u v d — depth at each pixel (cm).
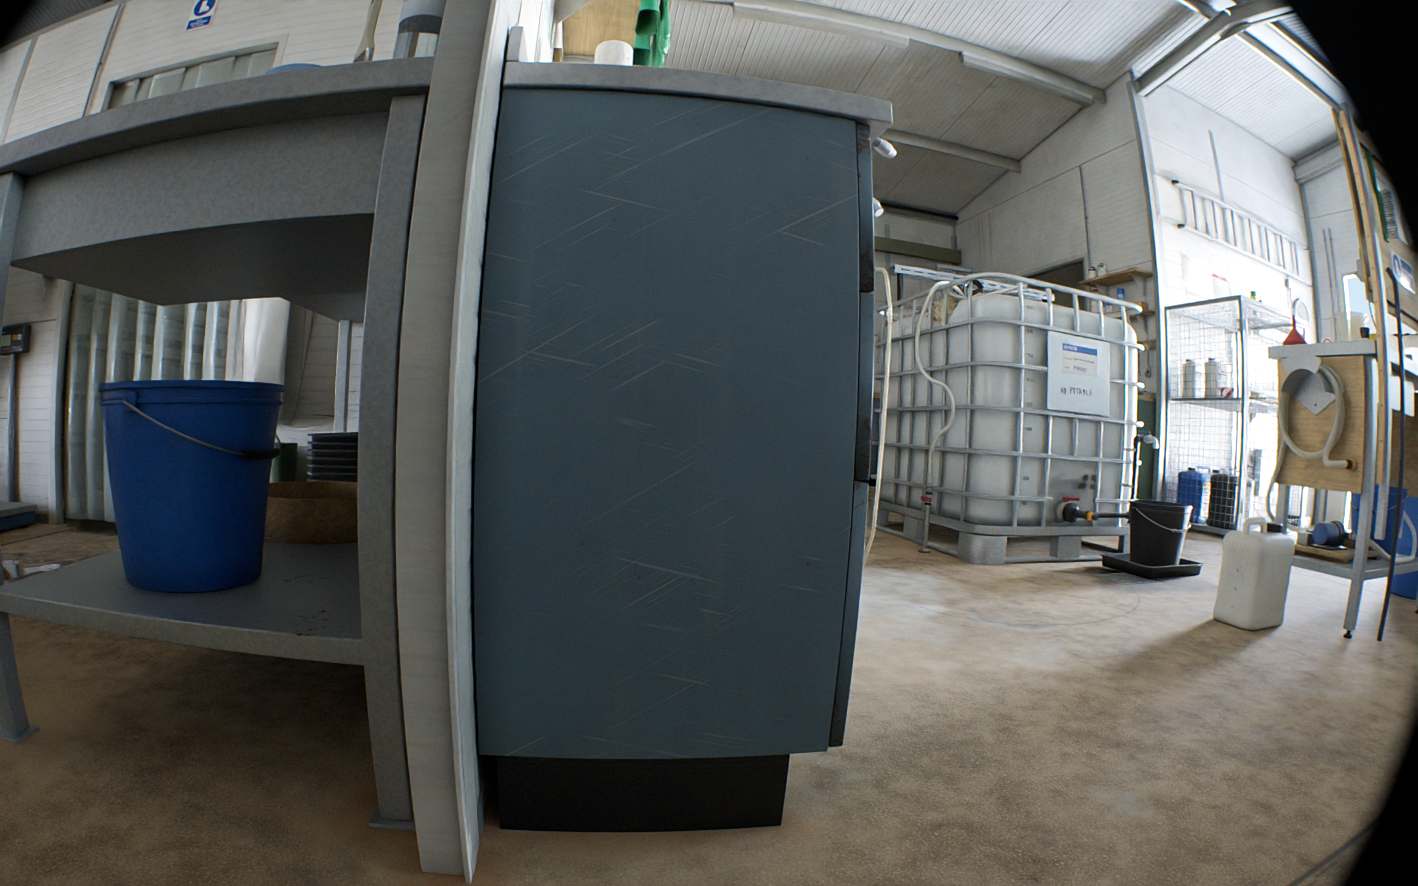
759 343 71.5
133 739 76.2
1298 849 49.2
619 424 70.7
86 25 202.4
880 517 369.9
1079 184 473.9
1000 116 492.2
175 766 72.5
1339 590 180.5
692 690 73.9
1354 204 110.6
